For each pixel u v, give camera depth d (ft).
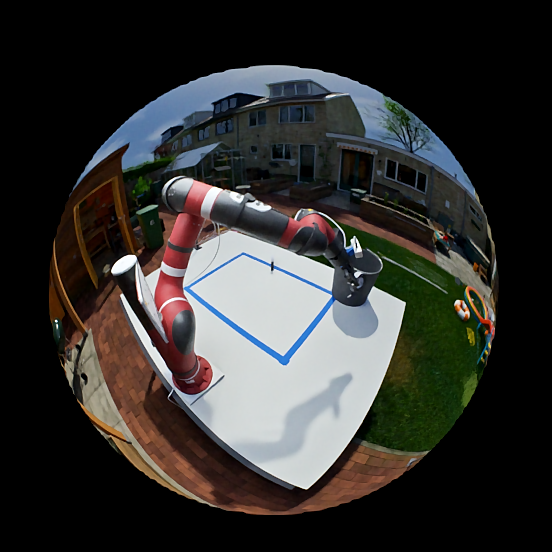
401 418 3.729
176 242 1.952
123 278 1.154
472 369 3.571
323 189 20.256
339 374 2.578
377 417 3.946
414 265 9.637
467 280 9.193
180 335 1.780
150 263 10.307
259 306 3.675
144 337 3.000
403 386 4.417
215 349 2.936
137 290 1.181
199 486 2.209
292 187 19.045
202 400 2.252
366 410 2.068
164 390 4.705
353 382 2.450
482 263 9.560
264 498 2.156
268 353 2.905
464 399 2.654
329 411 2.143
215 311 3.569
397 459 2.455
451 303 7.082
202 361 2.669
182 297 2.058
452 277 9.094
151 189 22.088
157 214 10.607
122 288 1.205
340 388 2.400
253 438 1.873
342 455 3.261
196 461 3.037
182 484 2.029
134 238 11.256
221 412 2.141
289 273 4.460
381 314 3.451
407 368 5.091
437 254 11.870
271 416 2.131
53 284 4.252
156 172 21.092
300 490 2.415
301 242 1.516
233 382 2.514
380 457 2.832
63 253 5.240
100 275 9.636
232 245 5.538
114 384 4.325
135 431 3.193
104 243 12.699
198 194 1.316
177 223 1.934
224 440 1.816
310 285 4.135
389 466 2.338
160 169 21.337
